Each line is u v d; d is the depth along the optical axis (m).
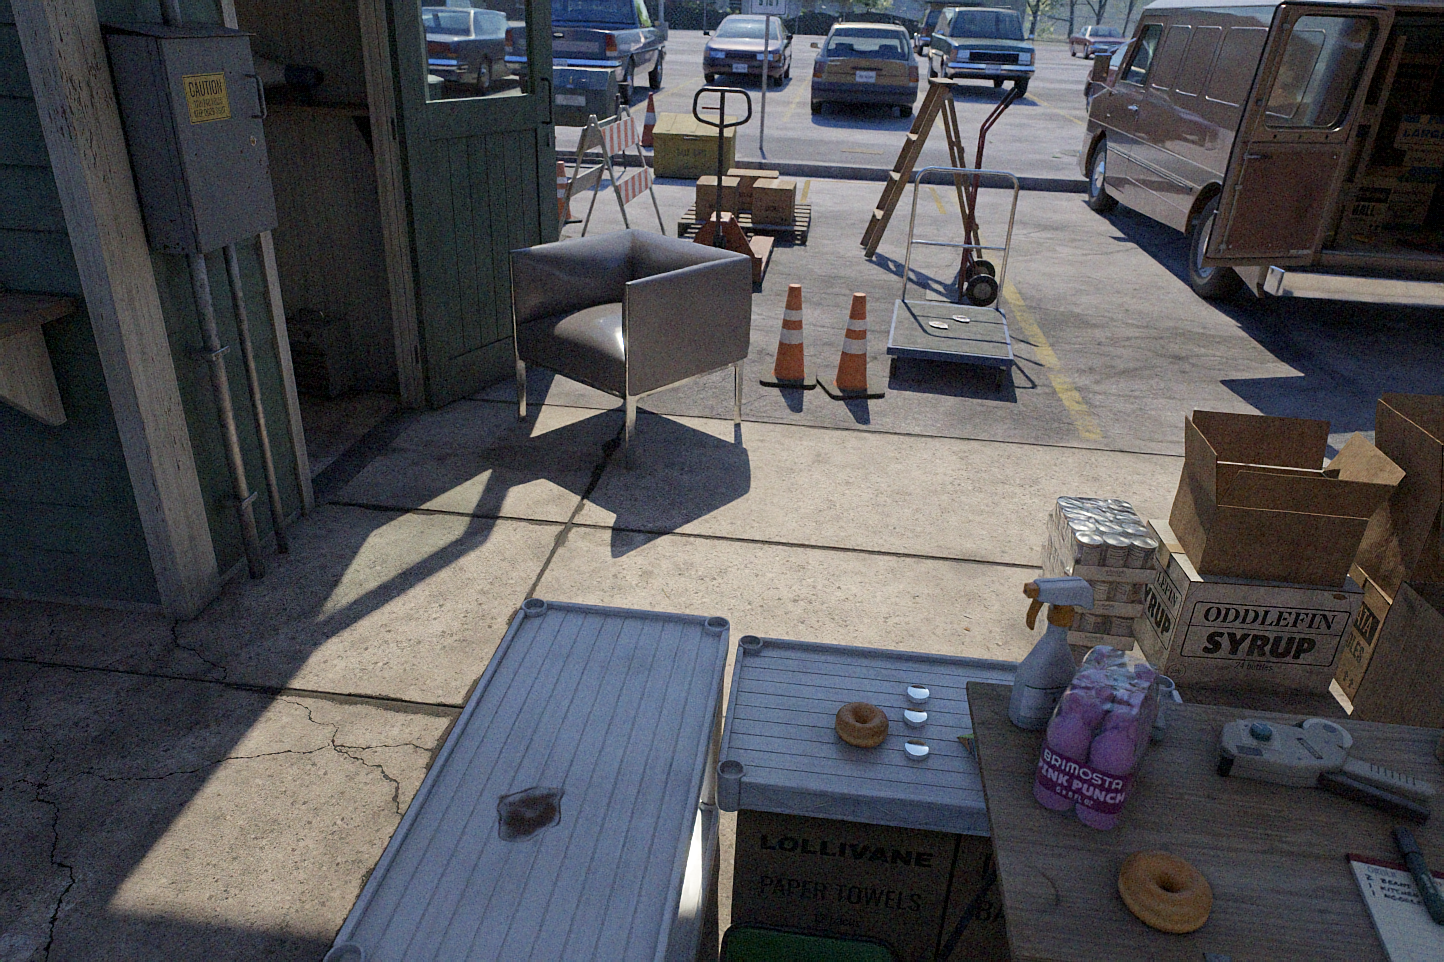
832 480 3.706
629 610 1.888
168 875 1.940
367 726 2.358
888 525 3.395
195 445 2.699
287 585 2.904
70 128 2.152
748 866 1.743
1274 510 2.418
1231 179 4.883
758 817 1.691
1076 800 1.152
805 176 10.588
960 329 4.992
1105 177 8.859
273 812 2.099
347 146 4.031
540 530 3.267
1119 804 1.134
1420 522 2.387
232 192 2.520
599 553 3.145
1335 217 5.844
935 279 6.628
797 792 1.571
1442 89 6.859
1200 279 6.477
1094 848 1.131
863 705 1.713
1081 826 1.161
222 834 2.039
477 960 1.201
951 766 1.641
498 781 1.478
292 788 2.165
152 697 2.423
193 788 2.153
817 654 1.912
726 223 5.991
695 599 2.922
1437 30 6.856
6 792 2.121
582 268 3.952
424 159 3.775
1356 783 1.205
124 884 1.916
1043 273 6.913
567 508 3.415
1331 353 5.442
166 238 2.415
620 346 3.626
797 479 3.701
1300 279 5.279
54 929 1.819
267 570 2.974
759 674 1.847
